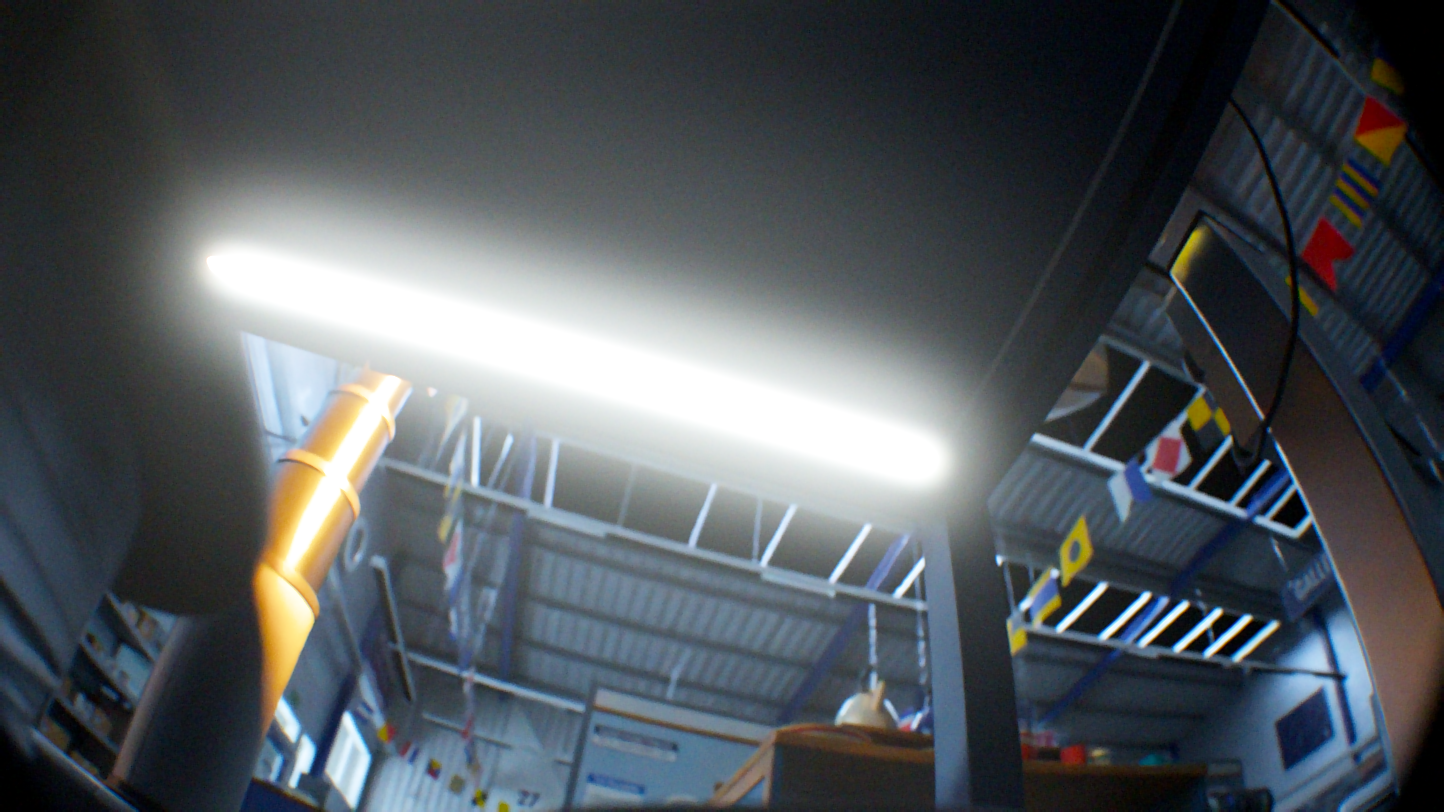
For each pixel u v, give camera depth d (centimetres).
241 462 9.9
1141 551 935.8
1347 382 33.6
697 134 43.5
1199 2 30.5
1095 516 903.8
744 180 45.4
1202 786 149.3
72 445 7.9
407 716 1172.4
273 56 40.0
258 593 62.7
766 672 1168.6
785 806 13.0
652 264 50.5
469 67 41.2
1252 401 40.5
